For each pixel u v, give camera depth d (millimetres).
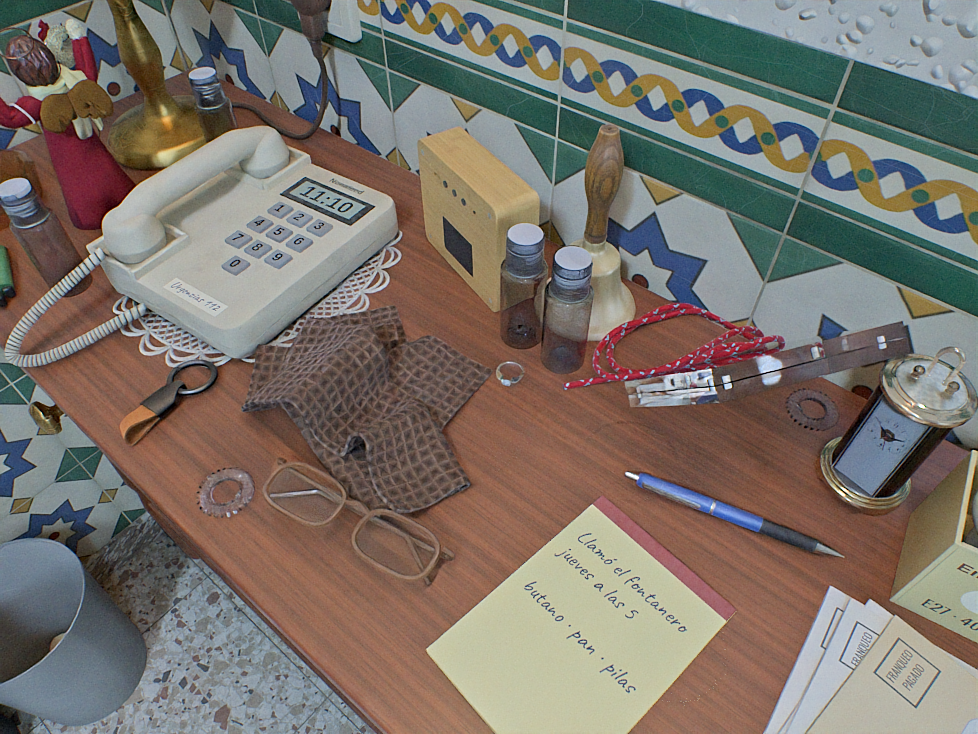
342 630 386
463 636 378
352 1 601
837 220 440
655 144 496
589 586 397
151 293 518
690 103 458
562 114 534
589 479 451
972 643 379
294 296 524
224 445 469
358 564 412
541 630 380
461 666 367
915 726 341
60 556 1010
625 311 538
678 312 545
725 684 366
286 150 609
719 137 459
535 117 554
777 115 424
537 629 380
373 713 358
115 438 473
